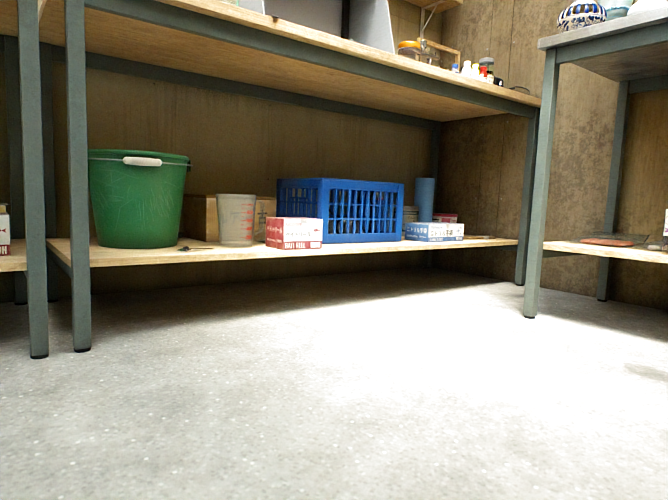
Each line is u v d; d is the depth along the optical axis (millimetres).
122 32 1236
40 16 1153
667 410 831
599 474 623
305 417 751
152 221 1233
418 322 1368
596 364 1062
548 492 579
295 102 1878
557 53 1367
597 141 1823
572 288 1923
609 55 1419
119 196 1191
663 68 1527
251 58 1426
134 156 1175
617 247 1405
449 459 645
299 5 1752
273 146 1899
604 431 744
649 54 1396
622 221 1763
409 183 2399
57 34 1273
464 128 2318
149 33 1236
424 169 2455
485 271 2253
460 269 2371
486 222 2238
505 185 2150
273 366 970
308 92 1859
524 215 2020
